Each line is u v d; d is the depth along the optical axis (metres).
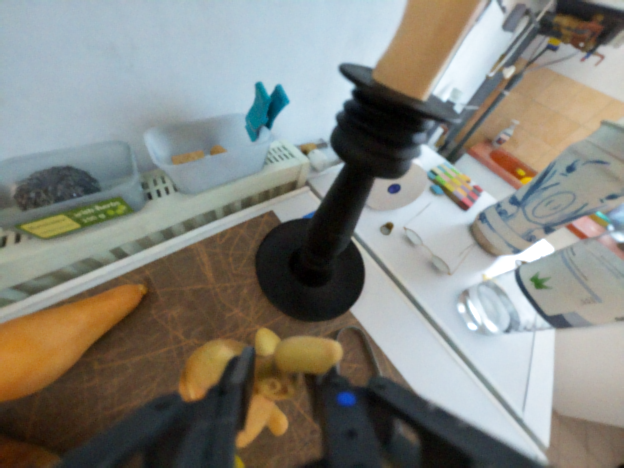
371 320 0.245
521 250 0.339
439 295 0.292
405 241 0.347
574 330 0.738
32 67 0.128
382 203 0.366
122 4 0.136
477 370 0.232
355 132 0.095
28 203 0.140
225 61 0.219
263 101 0.210
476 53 0.592
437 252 0.351
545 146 0.980
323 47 0.280
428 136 0.791
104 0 0.128
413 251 0.337
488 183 0.905
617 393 0.670
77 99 0.159
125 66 0.166
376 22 0.296
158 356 0.168
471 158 0.923
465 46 0.516
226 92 0.249
